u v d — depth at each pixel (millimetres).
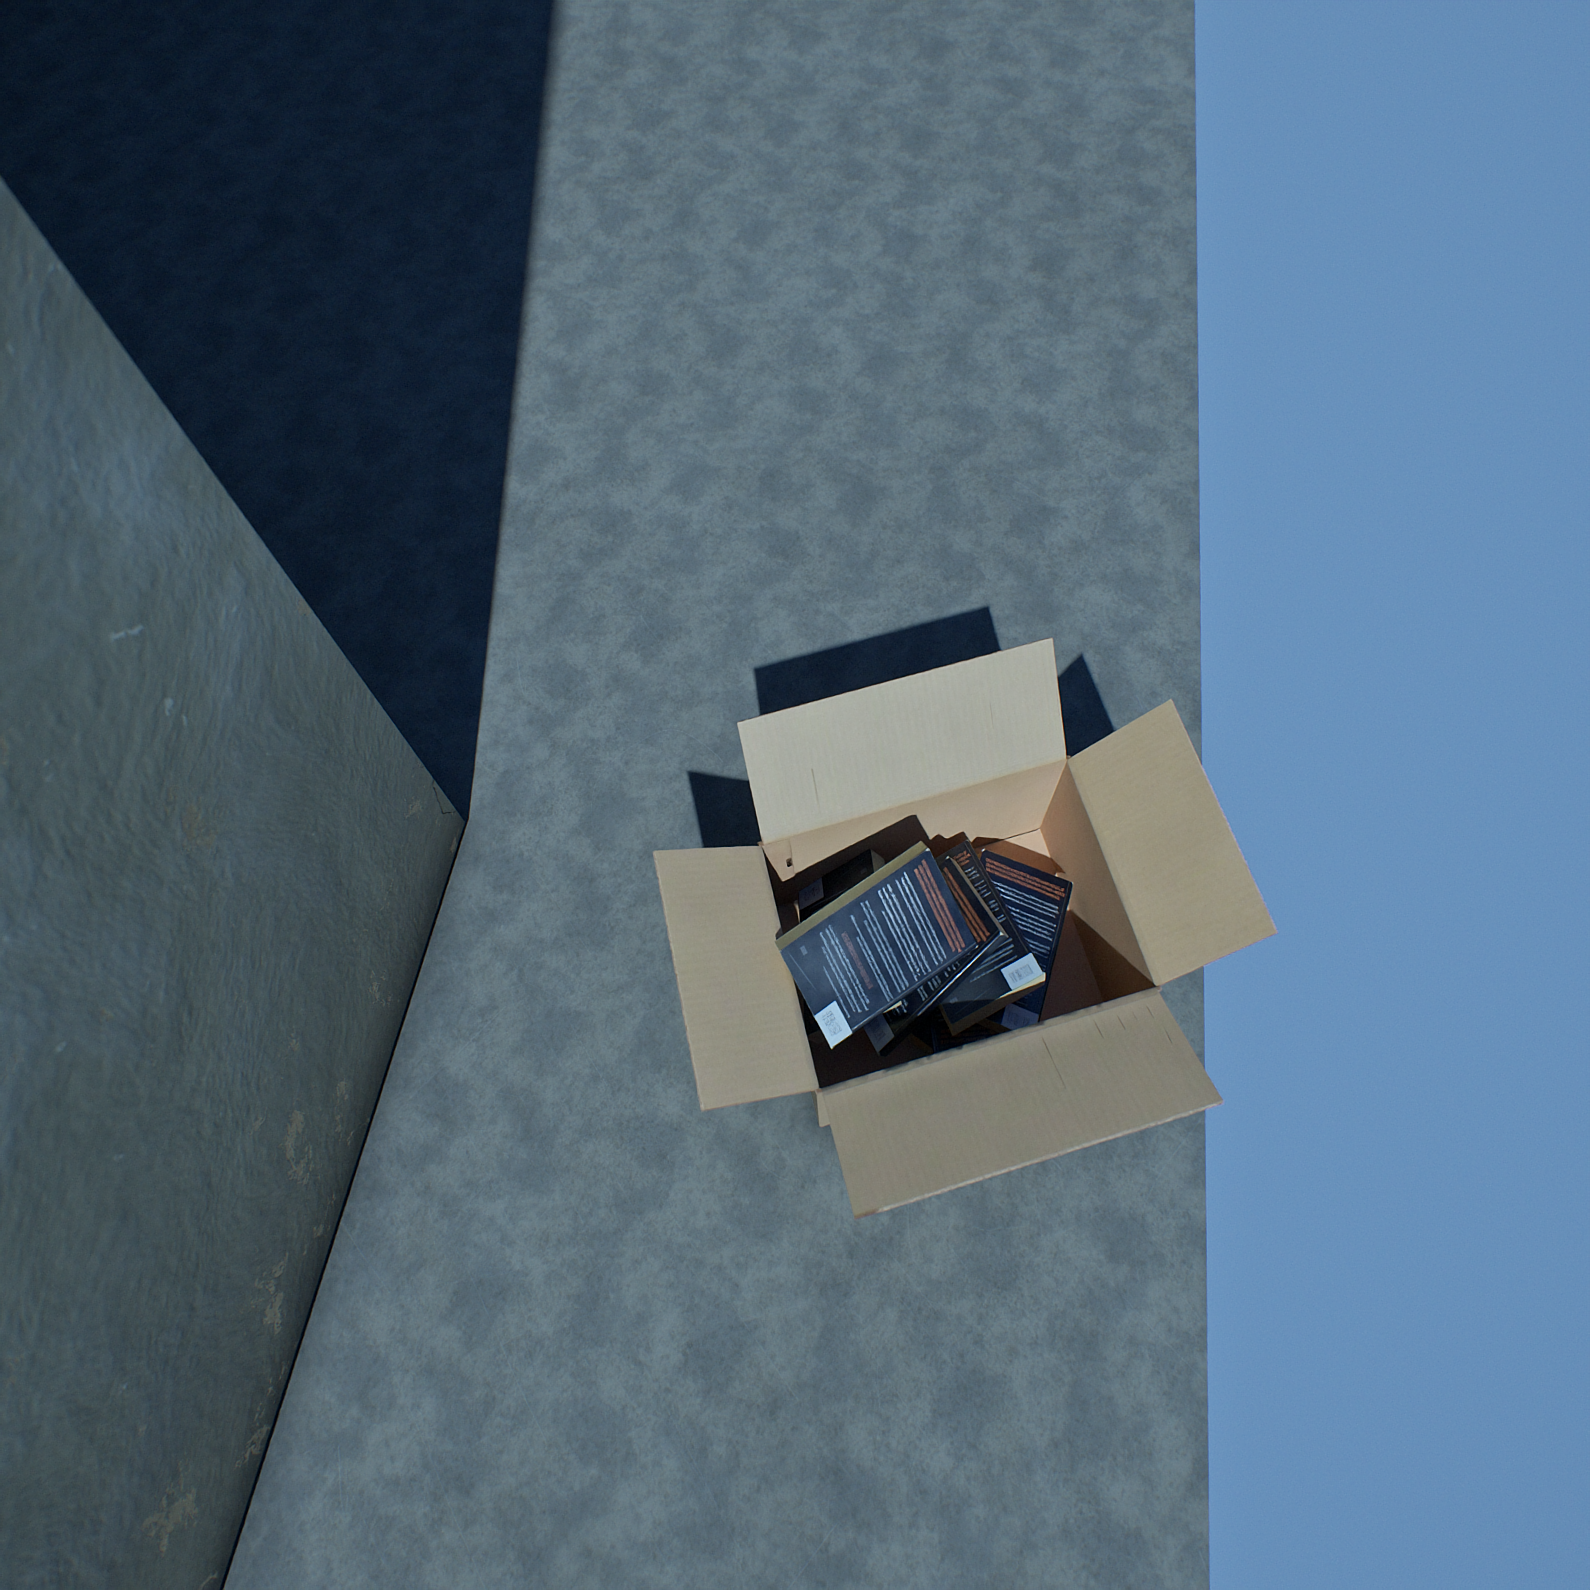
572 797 1283
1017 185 1743
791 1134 1101
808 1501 960
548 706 1341
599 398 1572
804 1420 988
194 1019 806
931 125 1821
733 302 1650
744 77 1903
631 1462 979
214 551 763
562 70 1936
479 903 1228
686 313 1643
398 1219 1080
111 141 1899
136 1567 819
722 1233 1062
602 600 1410
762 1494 964
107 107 1945
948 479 1476
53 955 661
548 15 2015
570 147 1836
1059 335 1589
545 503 1488
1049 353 1573
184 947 784
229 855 823
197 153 1873
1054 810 1151
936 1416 985
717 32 1968
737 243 1709
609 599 1410
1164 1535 938
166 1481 843
